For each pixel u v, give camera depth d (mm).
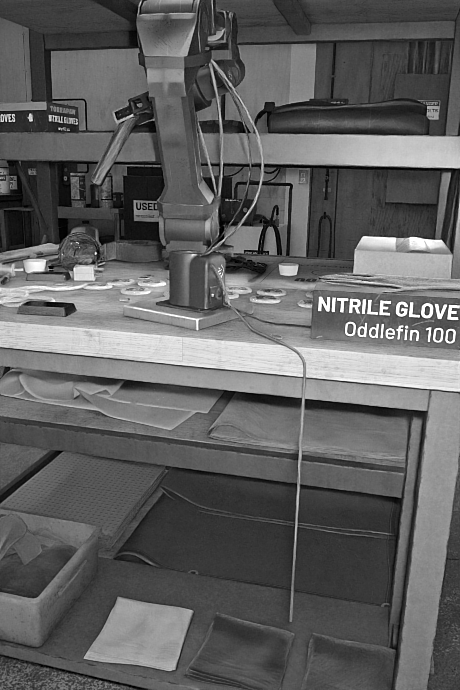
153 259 1727
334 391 889
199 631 1306
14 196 5591
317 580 1576
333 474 1392
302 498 1956
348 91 4949
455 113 1663
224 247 1697
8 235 5633
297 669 1209
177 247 956
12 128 1454
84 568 1413
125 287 1224
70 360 983
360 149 1205
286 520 1848
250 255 1903
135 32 1820
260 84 5100
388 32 1657
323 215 5075
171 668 1198
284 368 843
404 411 1680
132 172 4823
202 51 807
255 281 1445
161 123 838
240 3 1500
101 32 1845
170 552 1668
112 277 1335
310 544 1738
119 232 4934
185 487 1938
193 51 791
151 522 1776
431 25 1627
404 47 4768
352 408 1706
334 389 888
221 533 1782
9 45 5540
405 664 965
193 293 956
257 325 942
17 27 5479
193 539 1748
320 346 835
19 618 1235
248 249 4845
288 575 1594
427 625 938
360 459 1417
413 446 1230
